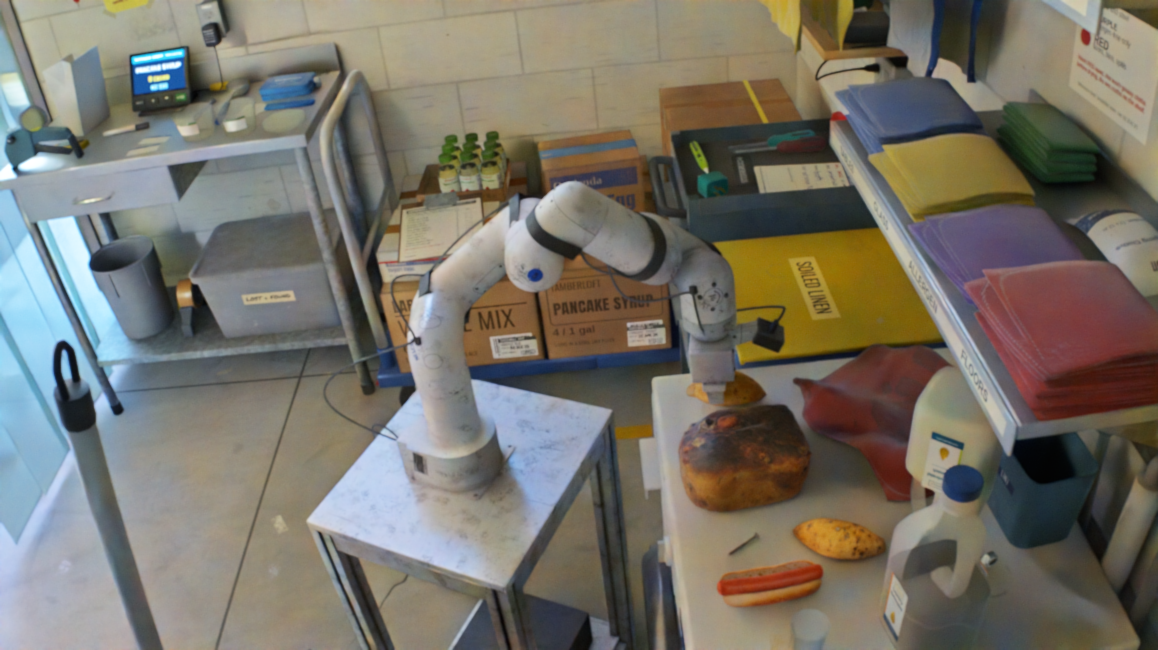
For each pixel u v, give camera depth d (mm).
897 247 1019
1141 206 981
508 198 2642
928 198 997
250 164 2852
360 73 2538
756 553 1149
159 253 3025
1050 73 1179
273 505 2472
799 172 1930
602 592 2146
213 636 2111
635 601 2116
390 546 1329
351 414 2768
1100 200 1024
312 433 2710
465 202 2538
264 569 2282
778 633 1046
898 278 1652
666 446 1326
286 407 2821
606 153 2307
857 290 1633
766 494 1200
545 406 1559
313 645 2077
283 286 2653
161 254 3028
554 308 2429
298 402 2837
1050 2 596
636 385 2762
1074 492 1035
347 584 1451
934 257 923
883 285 1638
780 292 1650
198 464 2633
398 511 1386
